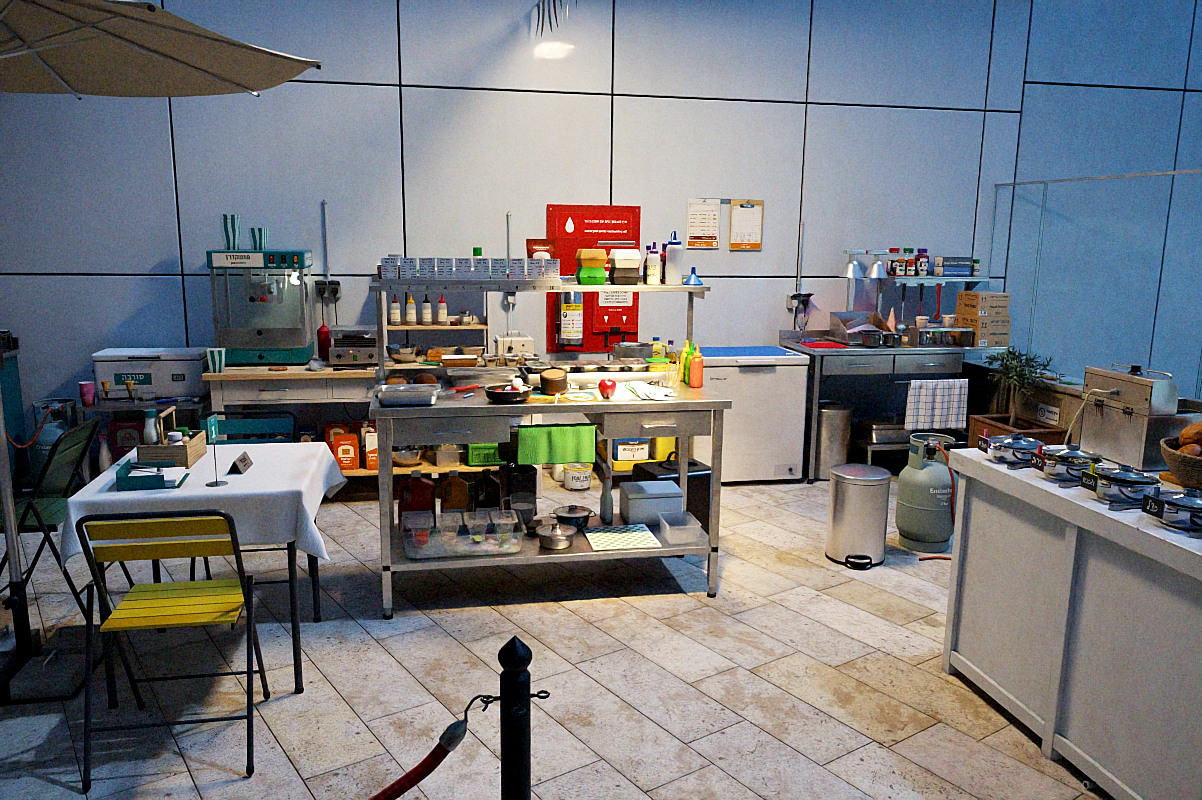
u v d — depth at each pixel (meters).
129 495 2.947
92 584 2.690
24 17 3.189
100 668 3.360
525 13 5.651
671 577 4.316
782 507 5.436
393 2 5.493
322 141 5.564
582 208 5.929
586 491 5.713
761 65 5.997
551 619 3.834
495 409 3.702
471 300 5.920
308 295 5.607
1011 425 5.736
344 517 5.138
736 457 5.808
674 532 4.217
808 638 3.688
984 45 6.269
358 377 5.162
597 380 4.147
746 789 2.684
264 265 5.179
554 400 3.822
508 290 3.950
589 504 5.443
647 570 4.400
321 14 5.429
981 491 3.200
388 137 5.633
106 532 2.596
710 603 4.021
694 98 5.972
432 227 5.786
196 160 5.448
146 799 2.600
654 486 4.391
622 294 6.064
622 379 4.169
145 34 3.172
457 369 4.198
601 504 4.339
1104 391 3.143
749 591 4.161
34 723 2.985
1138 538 2.463
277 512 3.016
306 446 3.646
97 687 3.223
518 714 1.472
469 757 2.828
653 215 6.047
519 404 3.734
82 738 2.903
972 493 3.253
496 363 5.344
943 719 3.086
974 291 6.137
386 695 3.194
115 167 5.370
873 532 4.446
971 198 6.466
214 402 5.069
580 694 3.220
